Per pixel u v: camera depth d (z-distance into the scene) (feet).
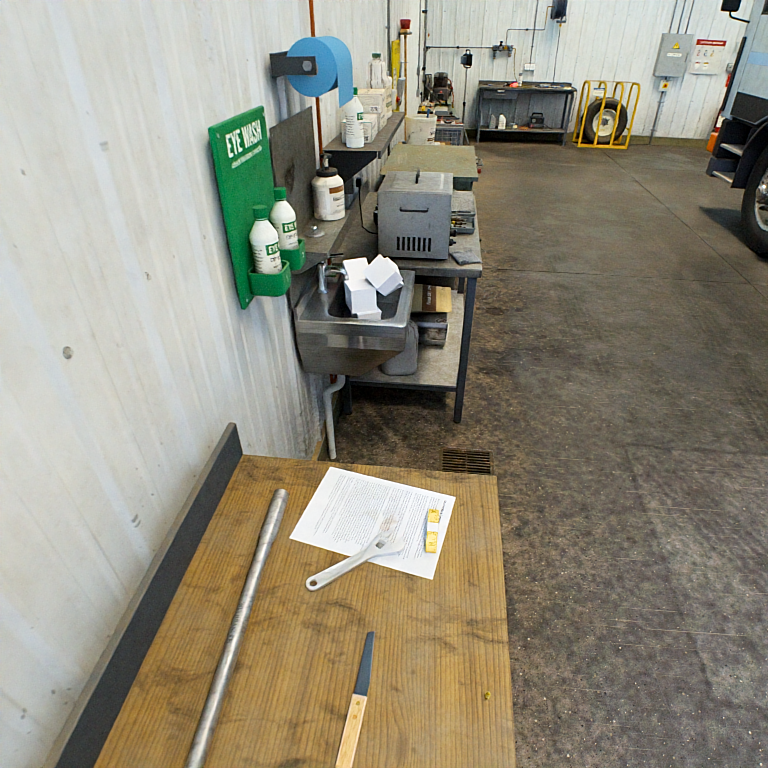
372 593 2.951
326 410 7.221
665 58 25.318
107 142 2.285
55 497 2.203
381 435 8.242
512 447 7.989
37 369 2.055
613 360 9.997
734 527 6.651
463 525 3.348
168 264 3.029
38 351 2.037
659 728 4.712
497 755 2.263
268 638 2.729
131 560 2.833
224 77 3.552
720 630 5.496
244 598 2.820
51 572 2.197
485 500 3.521
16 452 1.969
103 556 2.552
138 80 2.564
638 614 5.688
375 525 3.352
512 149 26.616
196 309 3.432
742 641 5.381
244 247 3.904
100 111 2.300
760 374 9.579
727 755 4.489
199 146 3.285
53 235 2.069
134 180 2.609
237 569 3.082
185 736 2.328
